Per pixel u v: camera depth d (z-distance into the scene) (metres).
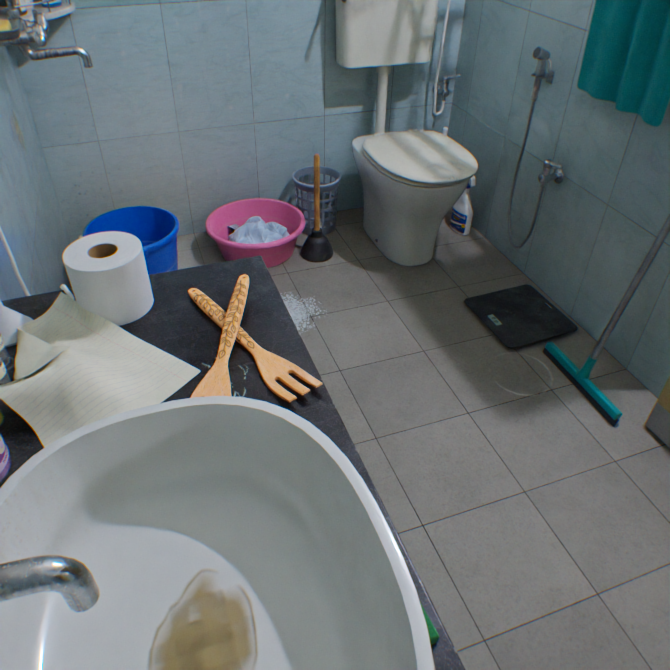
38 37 1.491
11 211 1.396
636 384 1.860
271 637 0.503
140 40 2.021
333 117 2.441
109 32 1.973
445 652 0.515
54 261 1.880
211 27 2.074
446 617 1.276
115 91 2.093
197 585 0.537
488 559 1.385
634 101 1.561
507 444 1.660
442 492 1.531
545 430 1.703
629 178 1.741
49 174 2.172
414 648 0.399
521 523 1.462
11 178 1.473
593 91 1.666
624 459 1.624
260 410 0.571
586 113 1.848
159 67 2.095
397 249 2.338
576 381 1.838
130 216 2.126
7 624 0.464
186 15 2.023
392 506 1.495
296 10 2.136
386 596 0.460
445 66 2.471
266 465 0.600
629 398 1.811
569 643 1.234
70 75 2.011
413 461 1.608
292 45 2.208
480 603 1.301
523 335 2.004
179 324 0.869
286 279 2.282
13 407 0.690
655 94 1.477
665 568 1.370
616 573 1.359
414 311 2.138
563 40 1.872
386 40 2.184
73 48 1.610
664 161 1.610
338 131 2.487
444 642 0.522
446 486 1.546
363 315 2.114
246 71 2.208
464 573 1.356
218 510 0.596
